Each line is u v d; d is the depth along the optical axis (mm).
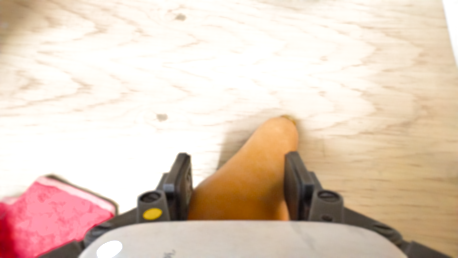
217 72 251
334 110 233
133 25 271
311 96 238
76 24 274
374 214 208
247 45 257
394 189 212
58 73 260
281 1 268
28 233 210
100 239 95
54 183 225
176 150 232
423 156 218
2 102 254
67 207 219
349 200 212
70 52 266
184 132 236
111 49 264
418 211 207
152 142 235
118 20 273
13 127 247
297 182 135
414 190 211
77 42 268
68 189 225
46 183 223
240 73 249
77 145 238
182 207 143
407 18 253
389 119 228
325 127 229
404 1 258
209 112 240
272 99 240
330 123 230
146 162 230
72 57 264
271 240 89
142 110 244
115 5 278
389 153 220
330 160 221
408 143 222
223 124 236
